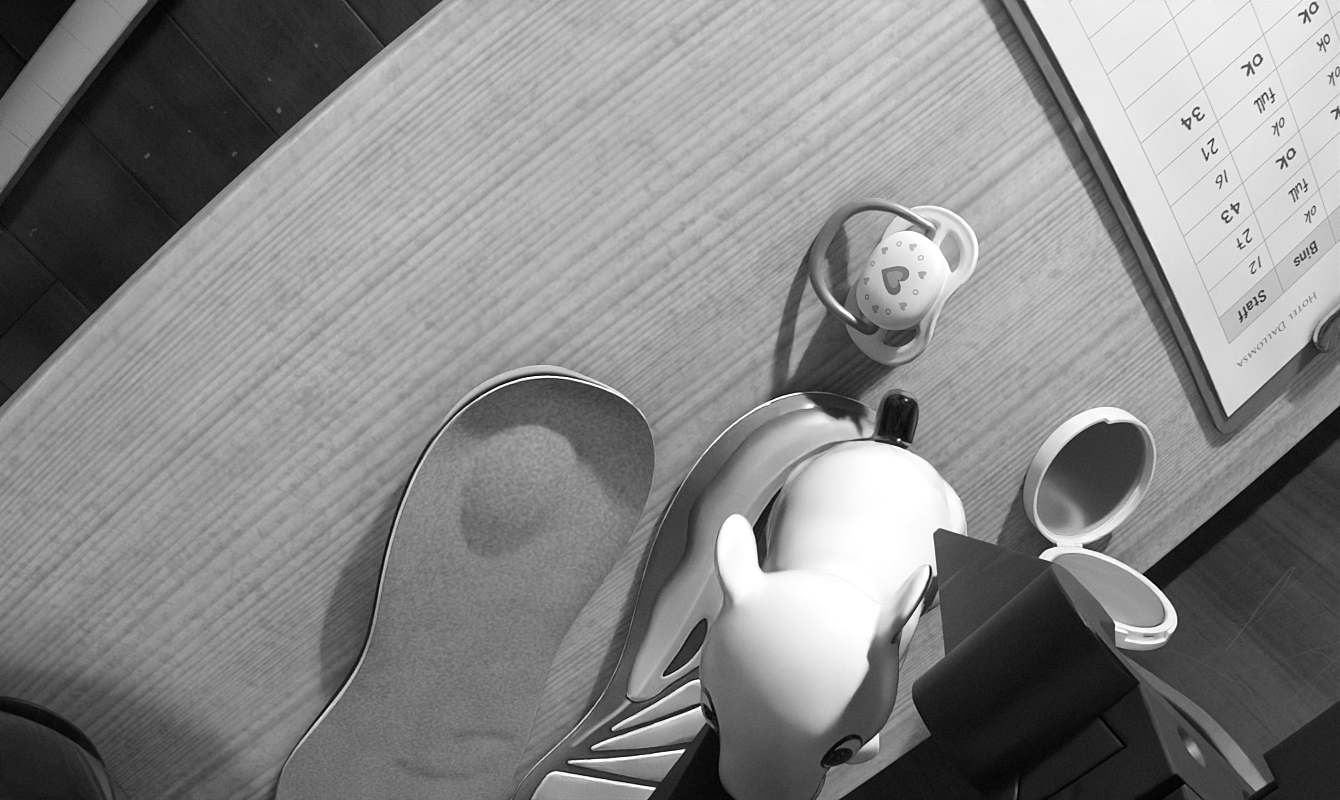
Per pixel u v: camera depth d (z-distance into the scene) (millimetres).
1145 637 369
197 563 334
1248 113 358
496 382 316
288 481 330
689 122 312
